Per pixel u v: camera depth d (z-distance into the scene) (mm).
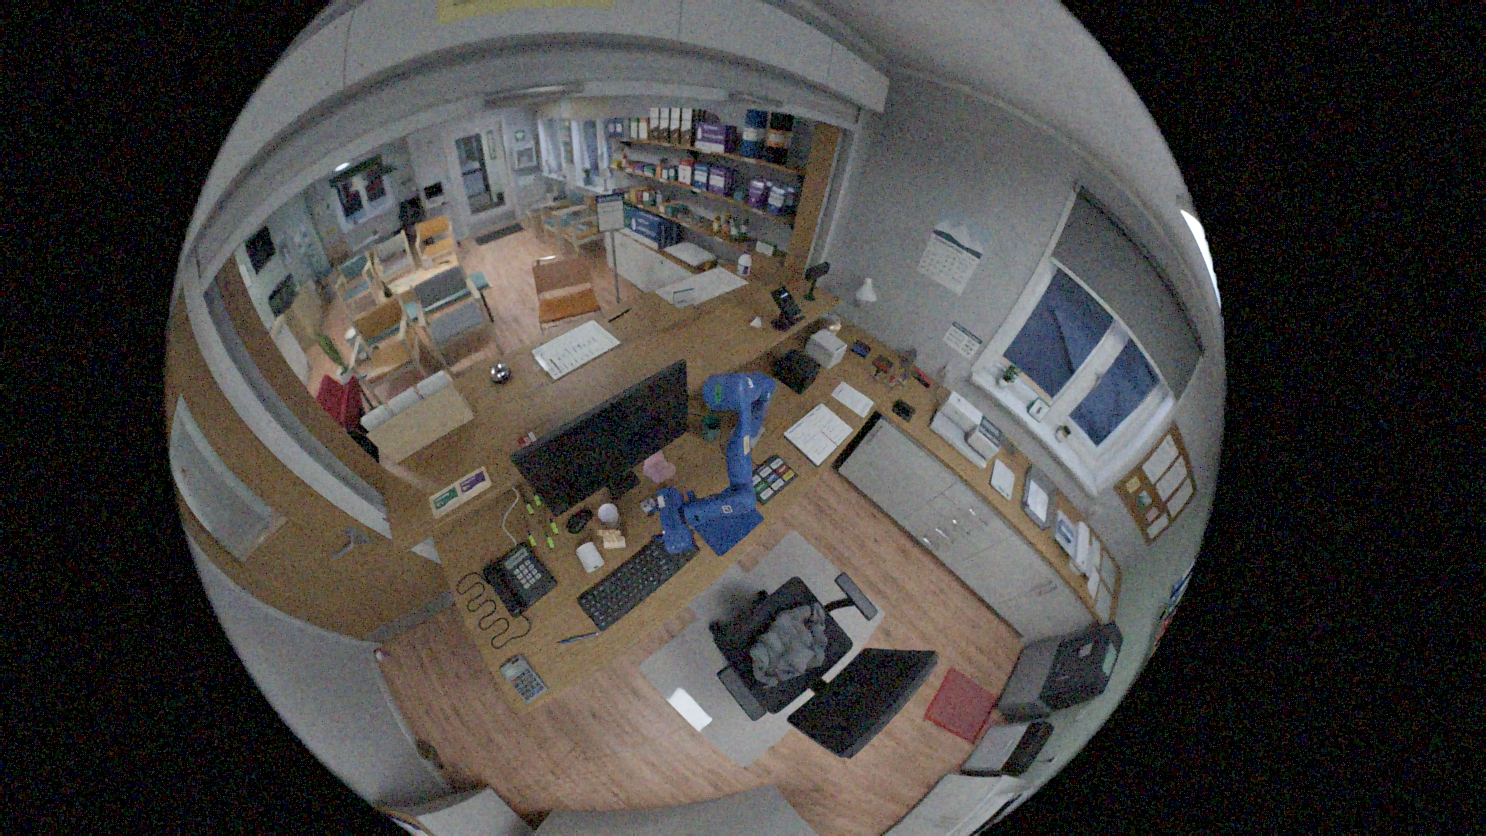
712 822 496
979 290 1277
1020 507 1097
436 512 694
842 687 729
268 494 326
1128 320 559
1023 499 1109
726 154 1810
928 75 835
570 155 3766
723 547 1039
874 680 656
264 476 312
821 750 884
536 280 2422
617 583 911
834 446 1341
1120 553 634
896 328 1804
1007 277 1116
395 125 259
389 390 2270
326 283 3448
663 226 2689
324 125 153
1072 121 308
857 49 803
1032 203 827
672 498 928
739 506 816
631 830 434
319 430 471
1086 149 388
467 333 2279
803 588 1171
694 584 949
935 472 1392
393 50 135
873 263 1724
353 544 598
